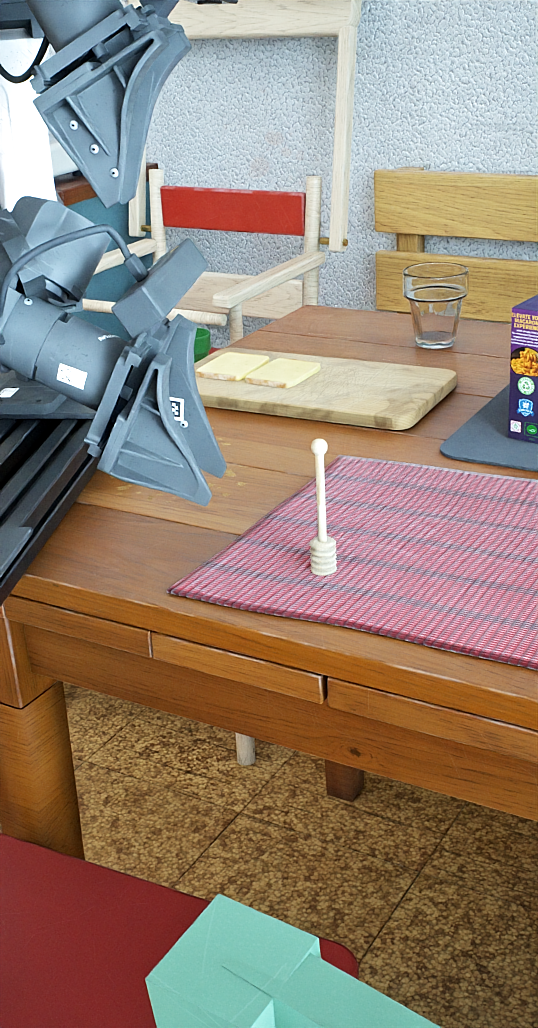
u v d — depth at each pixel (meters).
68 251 0.894
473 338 1.506
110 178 0.869
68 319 0.912
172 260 0.874
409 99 1.969
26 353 0.893
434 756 0.935
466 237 1.961
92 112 0.854
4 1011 0.962
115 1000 0.966
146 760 2.022
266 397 1.300
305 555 0.989
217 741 2.060
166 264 0.862
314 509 1.066
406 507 1.063
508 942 1.615
